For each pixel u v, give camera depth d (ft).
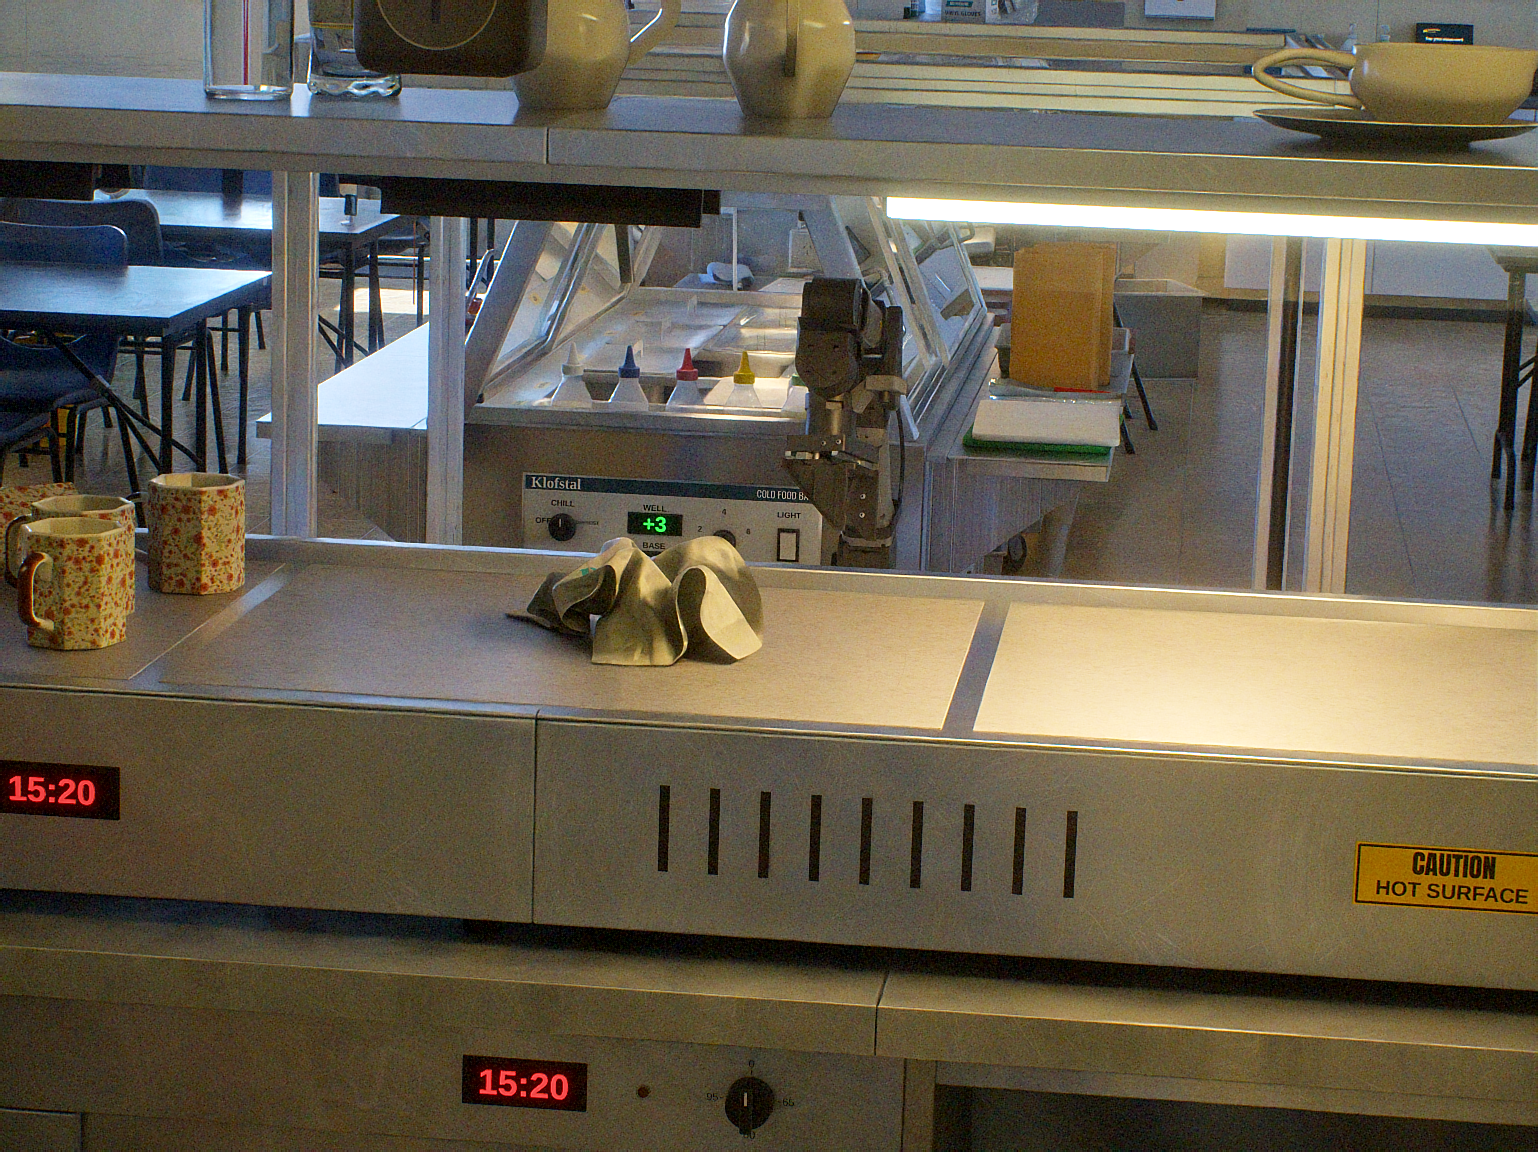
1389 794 9.206
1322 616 10.980
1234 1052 9.109
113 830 9.656
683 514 18.590
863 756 9.360
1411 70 9.402
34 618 9.915
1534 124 9.436
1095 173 9.005
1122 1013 9.211
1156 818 9.293
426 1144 9.638
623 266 10.481
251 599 10.765
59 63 51.415
